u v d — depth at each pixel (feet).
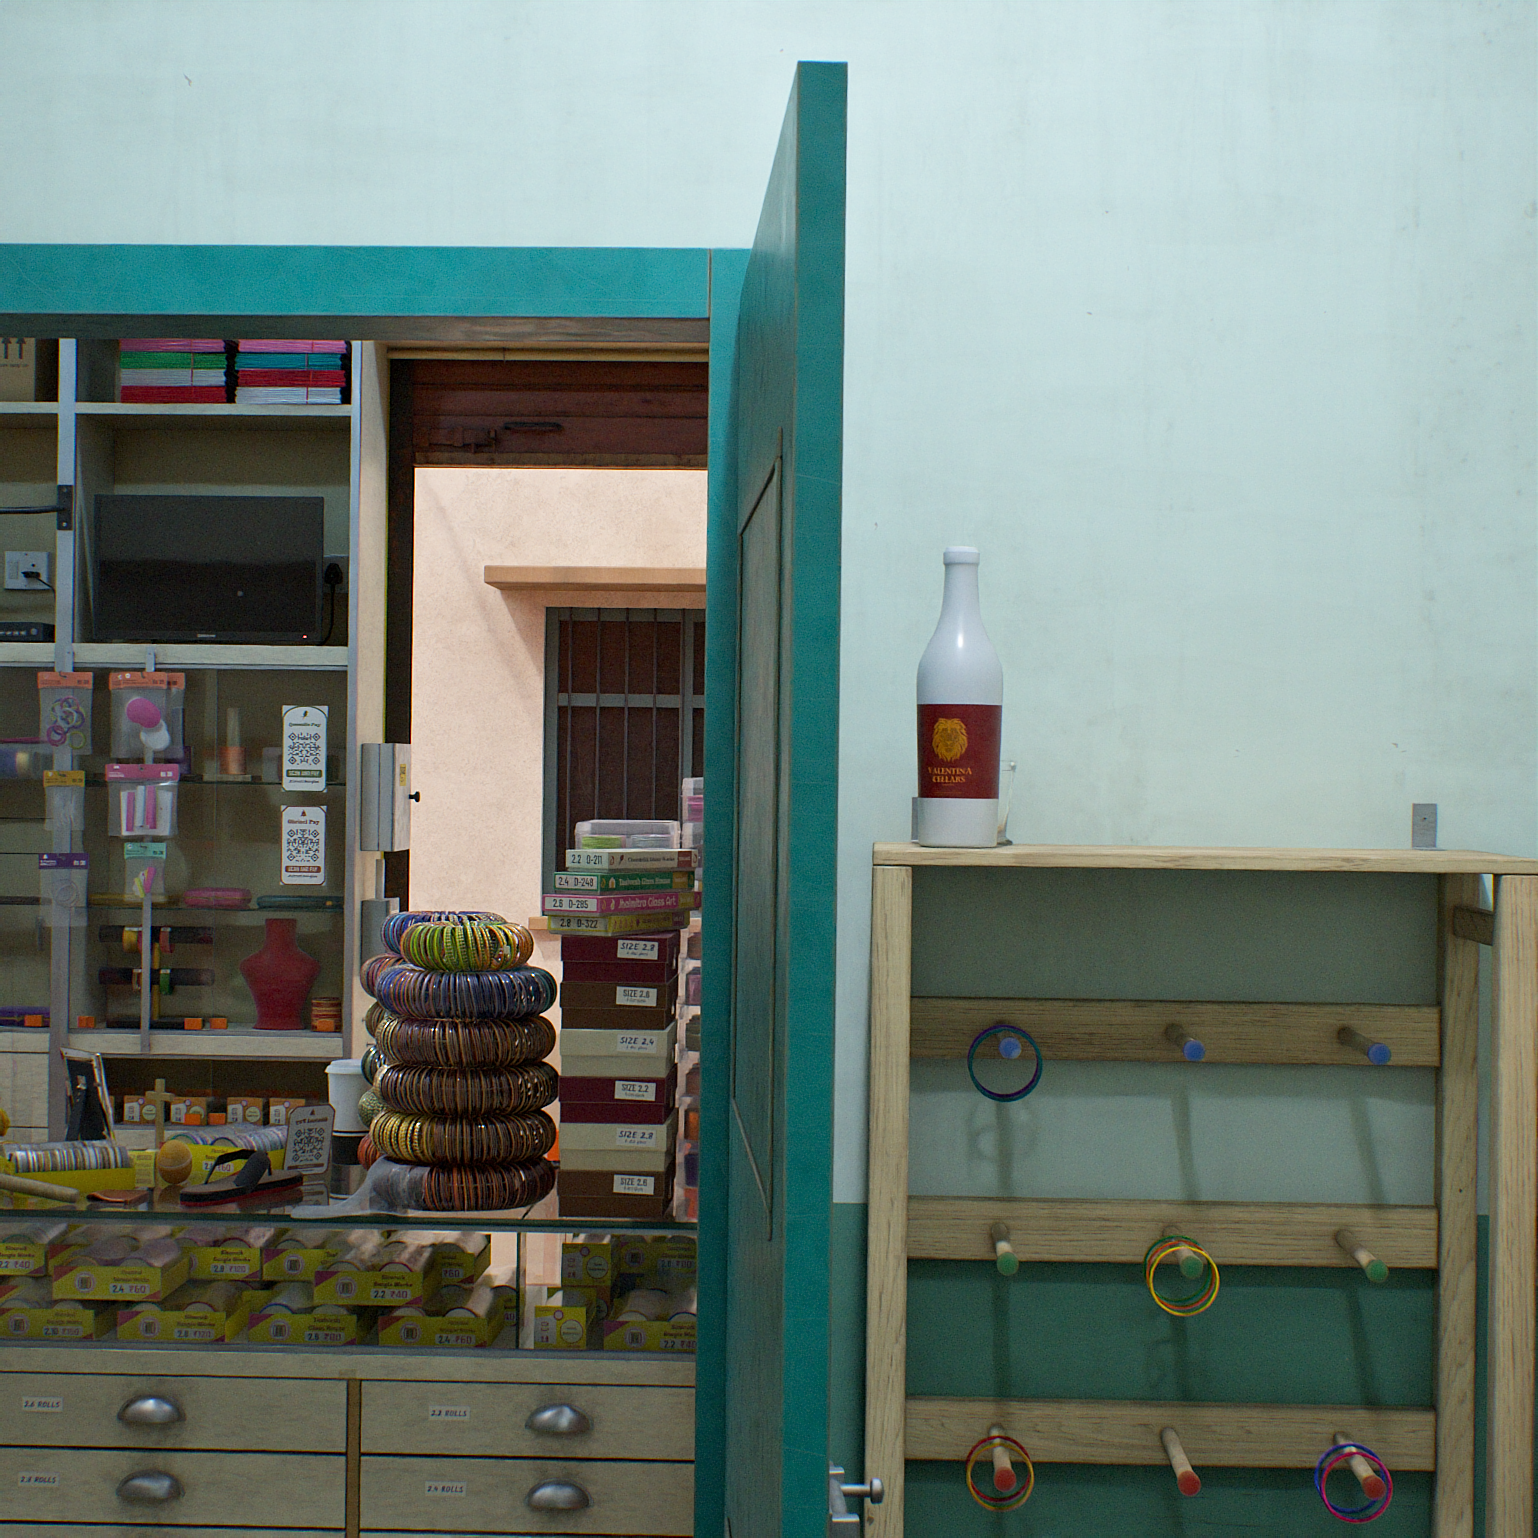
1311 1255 9.607
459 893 37.520
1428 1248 9.592
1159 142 9.740
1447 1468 9.568
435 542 37.543
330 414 21.296
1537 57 9.691
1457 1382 9.568
